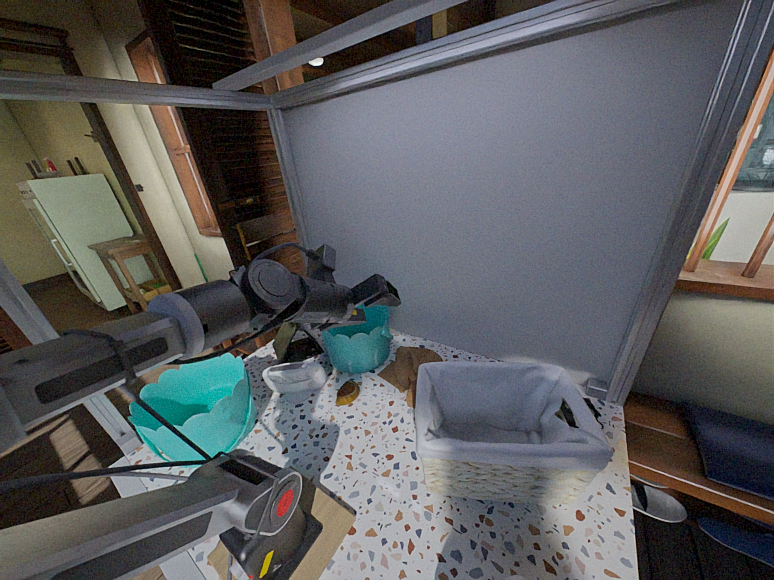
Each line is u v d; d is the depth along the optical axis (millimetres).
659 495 909
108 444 1541
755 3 273
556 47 387
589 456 320
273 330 1470
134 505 217
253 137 1224
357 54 5672
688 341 873
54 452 1524
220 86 579
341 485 450
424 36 503
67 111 2648
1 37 1461
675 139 363
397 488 437
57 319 3106
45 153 3627
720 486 715
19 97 388
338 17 4029
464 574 341
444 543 370
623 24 345
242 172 1202
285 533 339
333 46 425
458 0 328
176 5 922
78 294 3768
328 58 5292
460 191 548
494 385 467
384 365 695
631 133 383
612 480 416
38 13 1572
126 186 2055
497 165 493
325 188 740
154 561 207
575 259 488
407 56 471
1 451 134
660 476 766
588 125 404
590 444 331
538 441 449
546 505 397
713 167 336
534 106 429
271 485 293
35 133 3488
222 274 2395
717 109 315
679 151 365
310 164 733
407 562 356
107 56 1838
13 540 160
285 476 311
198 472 300
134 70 1772
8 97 380
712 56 318
